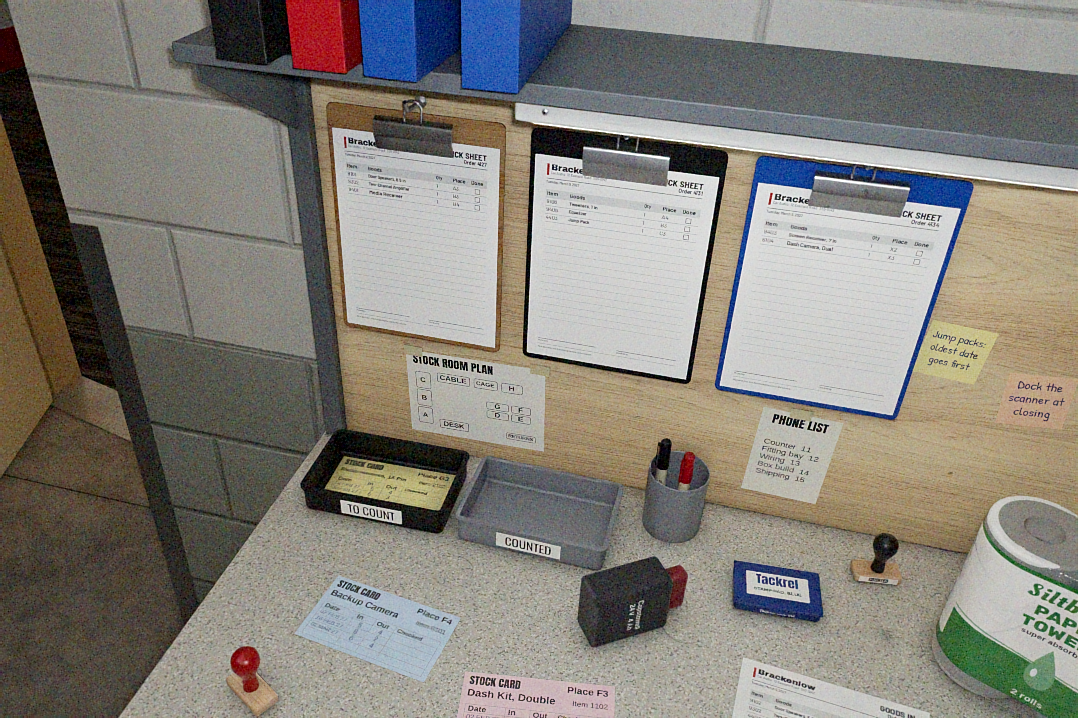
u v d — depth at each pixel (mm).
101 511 2515
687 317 1108
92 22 1169
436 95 1062
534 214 1086
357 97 1089
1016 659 989
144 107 1220
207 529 1703
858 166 984
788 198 997
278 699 1010
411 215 1128
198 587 1817
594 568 1183
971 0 904
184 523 1711
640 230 1062
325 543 1210
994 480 1160
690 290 1088
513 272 1170
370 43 784
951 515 1207
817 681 1056
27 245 2714
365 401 1363
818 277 1038
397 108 1084
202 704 1001
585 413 1269
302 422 1479
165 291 1396
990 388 1090
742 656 1082
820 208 994
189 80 1180
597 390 1241
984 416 1113
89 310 3393
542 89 804
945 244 981
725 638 1103
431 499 1280
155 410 1554
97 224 1356
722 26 977
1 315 2595
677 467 1261
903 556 1230
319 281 1240
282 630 1089
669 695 1033
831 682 1056
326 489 1233
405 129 1060
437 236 1135
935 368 1093
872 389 1097
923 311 1028
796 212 1003
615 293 1116
